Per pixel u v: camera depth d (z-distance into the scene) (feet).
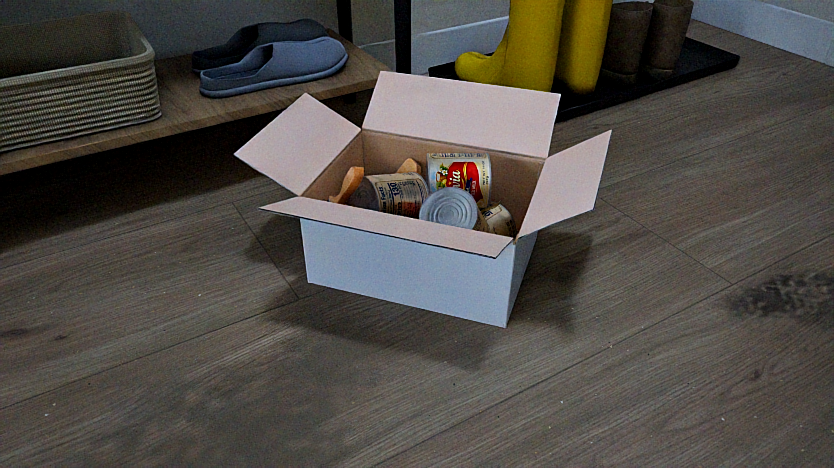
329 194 3.309
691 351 2.902
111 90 3.289
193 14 4.316
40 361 2.848
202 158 4.297
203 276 3.317
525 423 2.586
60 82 3.150
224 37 4.496
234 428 2.564
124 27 3.873
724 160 4.286
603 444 2.507
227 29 4.479
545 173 3.119
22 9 3.812
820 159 4.299
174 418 2.603
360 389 2.724
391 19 5.093
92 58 3.894
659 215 3.767
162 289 3.236
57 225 3.678
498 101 3.437
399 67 4.088
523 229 2.761
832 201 3.890
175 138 4.523
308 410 2.636
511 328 3.017
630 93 4.969
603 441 2.518
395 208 3.018
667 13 4.961
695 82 5.322
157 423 2.583
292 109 3.388
